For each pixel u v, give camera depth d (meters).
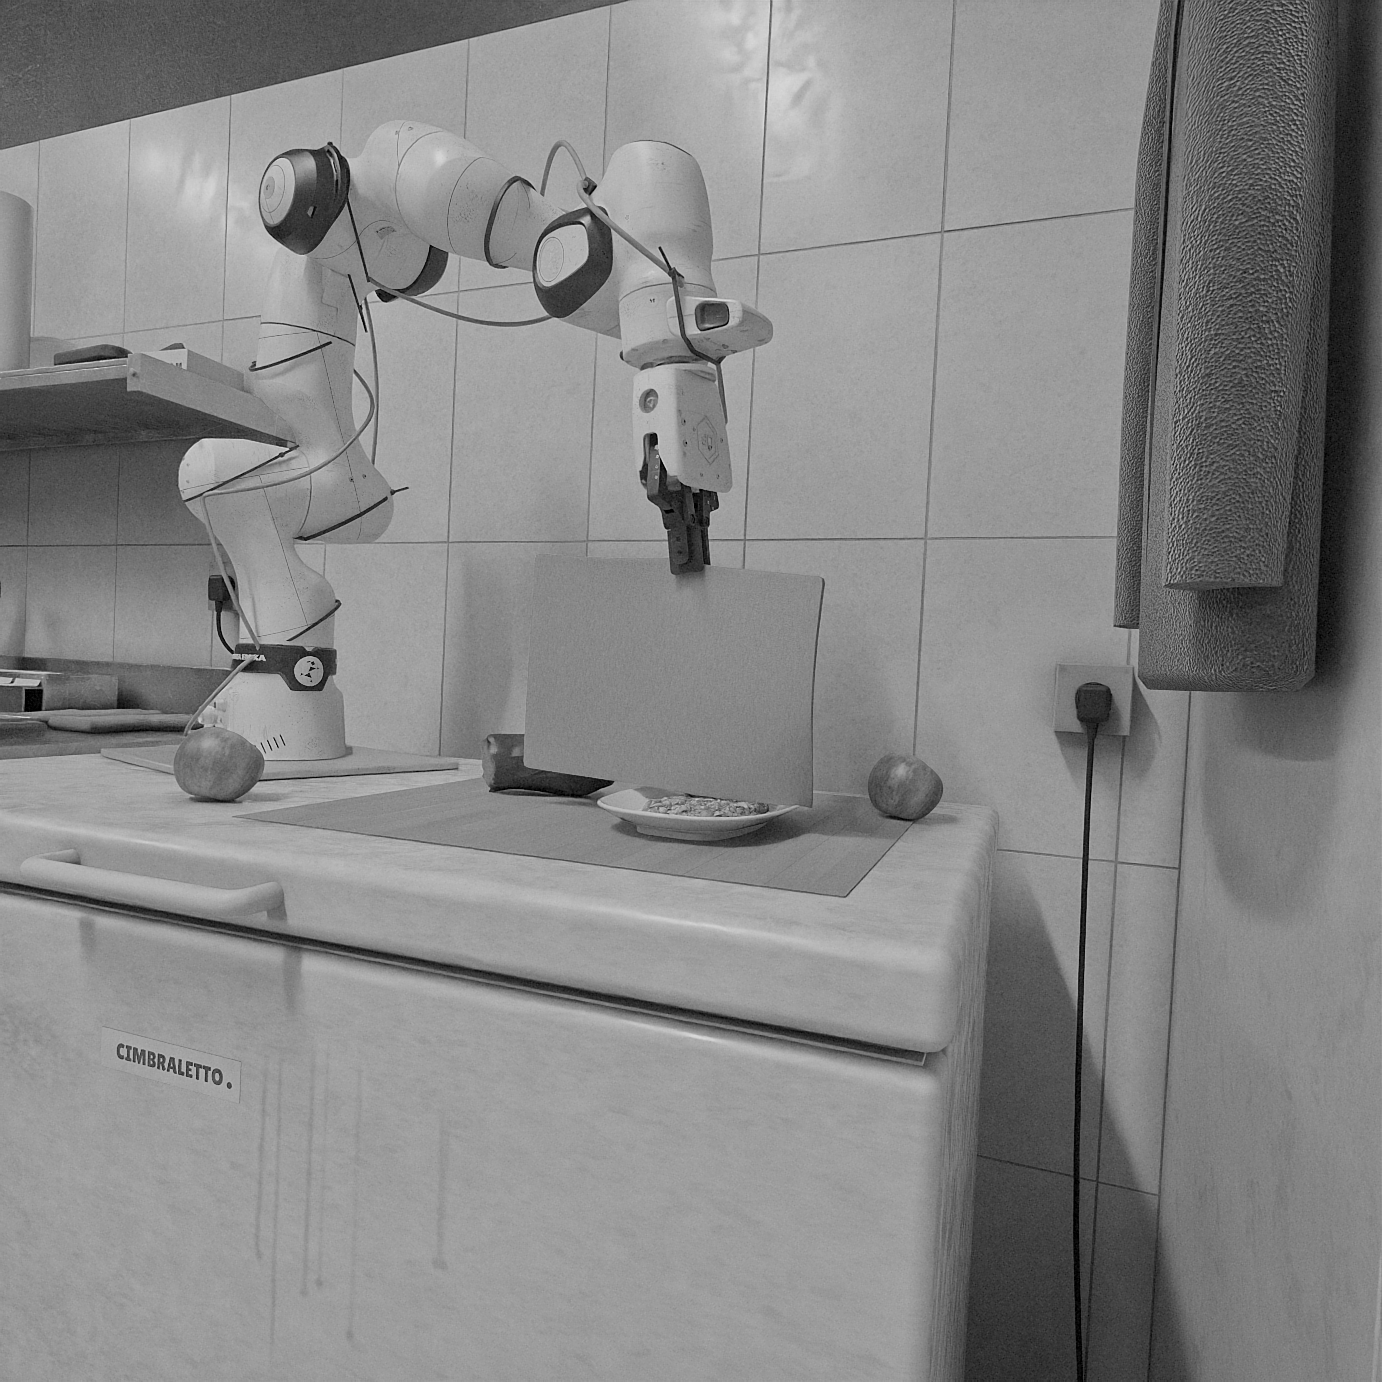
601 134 1.362
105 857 0.685
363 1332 0.610
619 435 1.354
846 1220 0.494
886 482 1.216
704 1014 0.546
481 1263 0.577
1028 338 1.152
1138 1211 1.114
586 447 1.374
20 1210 0.730
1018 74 1.155
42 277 1.793
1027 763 1.156
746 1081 0.514
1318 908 0.577
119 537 1.722
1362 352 0.554
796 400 1.259
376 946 0.600
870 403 1.223
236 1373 0.650
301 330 1.076
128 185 1.711
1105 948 1.125
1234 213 0.502
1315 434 0.533
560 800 0.942
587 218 0.784
